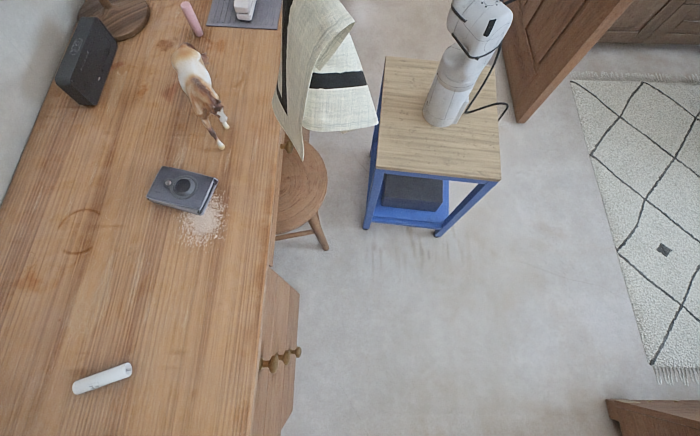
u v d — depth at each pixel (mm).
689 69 1739
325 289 1294
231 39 745
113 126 658
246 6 726
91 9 743
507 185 1473
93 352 514
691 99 1657
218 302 544
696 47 1795
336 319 1256
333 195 1436
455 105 810
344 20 266
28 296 540
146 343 520
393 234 1380
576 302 1300
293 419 1138
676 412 962
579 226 1413
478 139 885
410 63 971
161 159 634
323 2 261
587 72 1714
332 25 265
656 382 1206
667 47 1790
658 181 1487
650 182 1485
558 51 1280
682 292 1315
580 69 1720
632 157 1531
